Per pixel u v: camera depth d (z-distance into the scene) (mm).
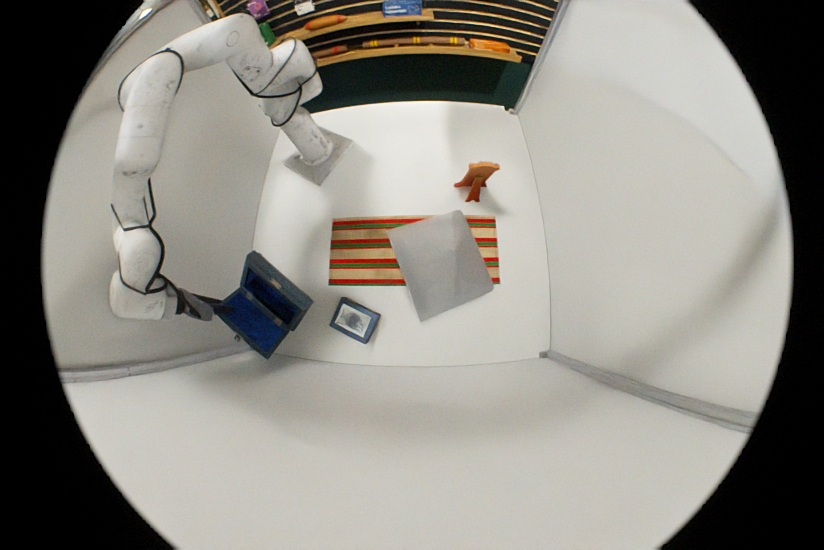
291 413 271
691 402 94
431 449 216
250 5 383
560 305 539
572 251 488
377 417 299
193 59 118
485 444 217
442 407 336
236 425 191
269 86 317
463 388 416
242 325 417
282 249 641
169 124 233
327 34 805
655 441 96
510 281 609
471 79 1249
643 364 228
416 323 597
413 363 579
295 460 164
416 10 645
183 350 321
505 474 153
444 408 332
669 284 197
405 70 1188
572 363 428
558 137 485
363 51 887
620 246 318
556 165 523
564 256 525
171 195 299
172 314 227
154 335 240
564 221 518
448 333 591
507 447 202
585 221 428
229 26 112
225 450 132
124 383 105
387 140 694
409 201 654
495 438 227
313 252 637
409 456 202
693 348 129
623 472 85
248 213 618
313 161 659
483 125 699
